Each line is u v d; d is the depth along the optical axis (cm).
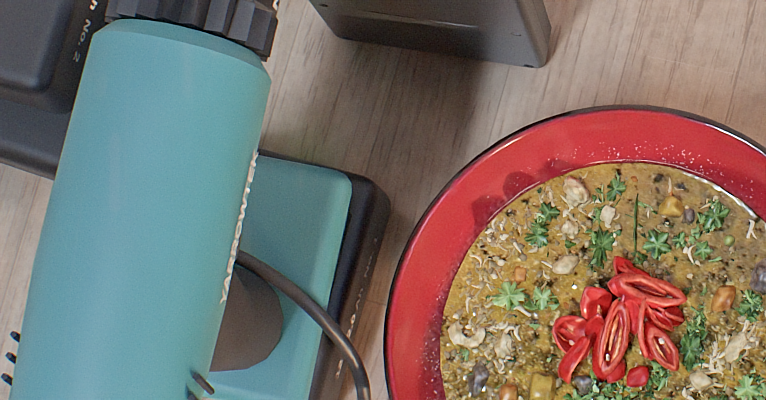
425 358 62.6
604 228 63.9
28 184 68.5
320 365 62.5
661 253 63.6
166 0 48.2
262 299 58.0
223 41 48.7
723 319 63.0
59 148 64.9
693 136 63.2
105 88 47.8
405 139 68.3
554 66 68.7
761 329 62.8
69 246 46.7
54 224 47.3
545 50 67.6
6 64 60.7
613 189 64.1
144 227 46.7
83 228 46.7
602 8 69.2
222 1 48.8
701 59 68.5
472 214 63.6
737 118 67.9
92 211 46.7
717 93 68.2
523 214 64.2
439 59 69.0
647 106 62.7
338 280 63.0
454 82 68.7
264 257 61.0
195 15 48.3
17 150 65.0
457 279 63.7
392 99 68.7
